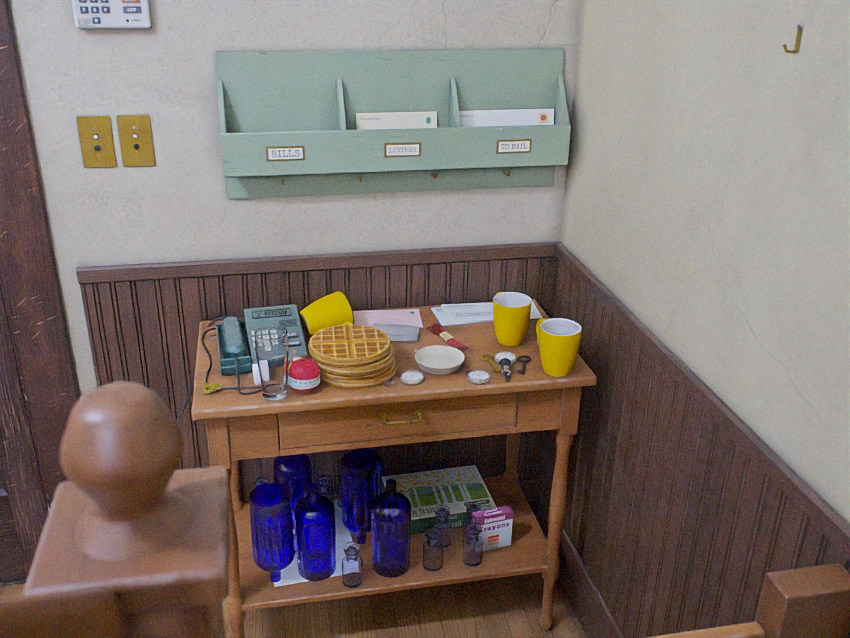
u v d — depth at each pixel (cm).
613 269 188.1
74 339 204.9
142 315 204.6
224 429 173.9
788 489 126.3
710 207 146.0
